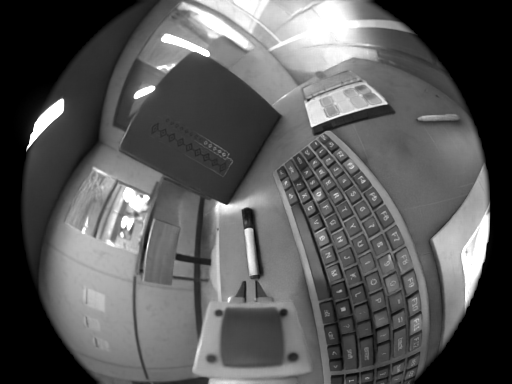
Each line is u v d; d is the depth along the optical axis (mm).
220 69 202
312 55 390
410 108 80
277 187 251
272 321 56
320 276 128
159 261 516
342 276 112
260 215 256
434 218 56
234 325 53
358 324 74
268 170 286
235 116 270
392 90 104
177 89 184
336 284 112
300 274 164
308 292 145
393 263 75
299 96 312
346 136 177
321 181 167
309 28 185
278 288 176
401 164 102
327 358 74
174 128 218
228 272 261
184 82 183
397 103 101
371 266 92
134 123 167
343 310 93
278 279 183
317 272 132
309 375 74
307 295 144
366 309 76
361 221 119
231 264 263
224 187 322
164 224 582
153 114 183
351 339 69
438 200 53
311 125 227
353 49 152
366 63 150
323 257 134
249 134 303
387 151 120
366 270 94
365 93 146
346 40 133
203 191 300
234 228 297
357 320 77
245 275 228
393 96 105
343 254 119
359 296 88
